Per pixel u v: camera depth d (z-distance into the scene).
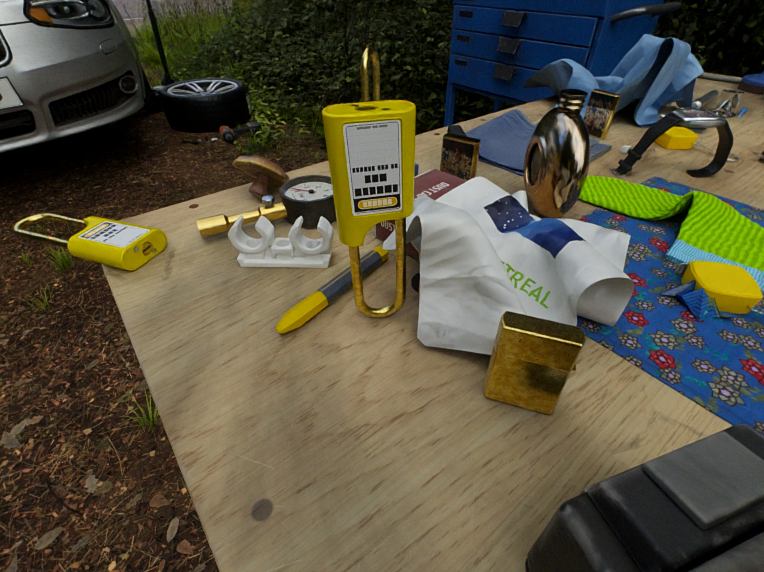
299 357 0.241
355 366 0.236
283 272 0.307
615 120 0.608
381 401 0.217
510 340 0.186
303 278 0.301
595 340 0.251
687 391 0.221
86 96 2.012
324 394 0.220
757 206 0.393
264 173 0.389
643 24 1.527
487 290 0.225
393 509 0.174
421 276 0.237
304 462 0.190
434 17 2.602
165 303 0.279
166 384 0.225
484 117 0.619
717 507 0.101
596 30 1.379
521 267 0.262
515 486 0.182
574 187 0.321
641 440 0.199
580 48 1.429
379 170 0.192
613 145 0.524
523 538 0.165
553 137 0.327
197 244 0.337
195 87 3.156
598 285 0.248
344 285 0.281
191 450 0.195
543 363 0.188
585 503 0.118
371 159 0.188
